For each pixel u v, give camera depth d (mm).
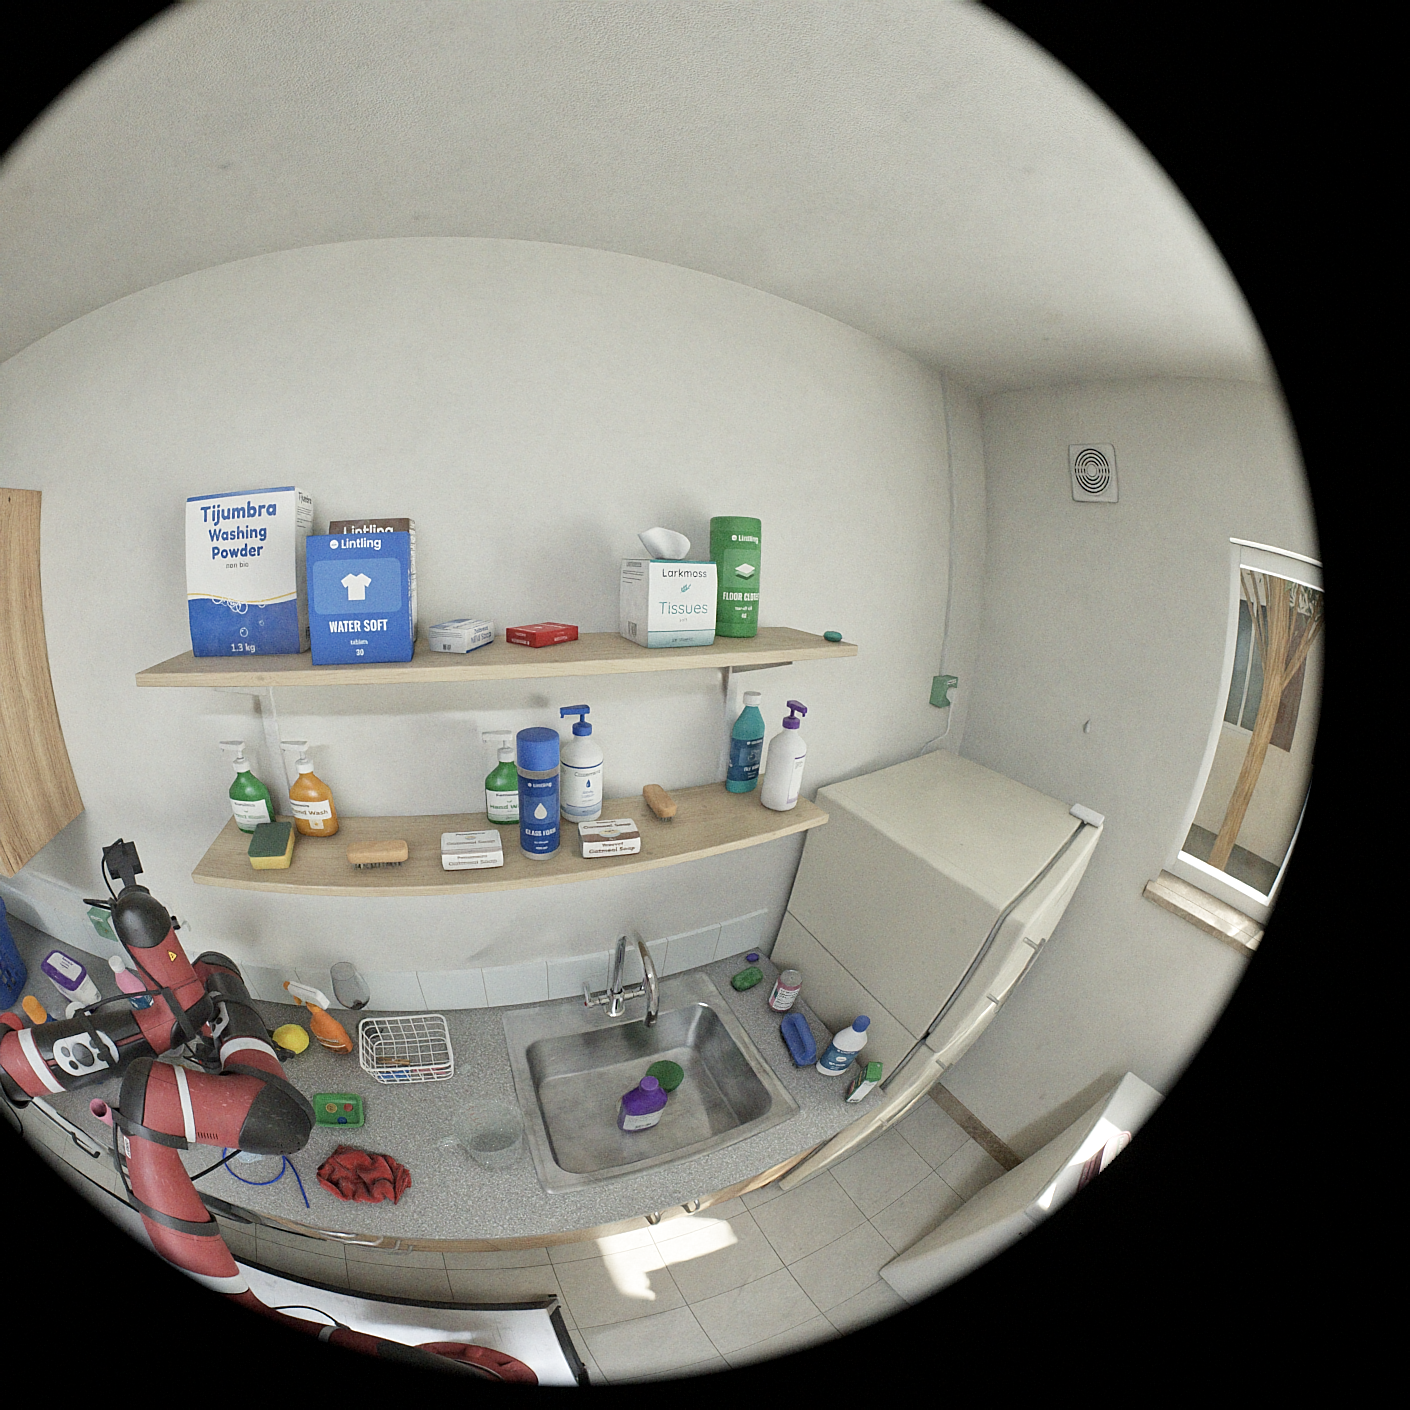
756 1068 669
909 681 1055
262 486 633
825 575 920
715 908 1010
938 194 320
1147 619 530
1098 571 688
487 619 764
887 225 449
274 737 691
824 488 887
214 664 509
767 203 491
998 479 999
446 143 379
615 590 810
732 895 1015
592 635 768
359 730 739
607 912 929
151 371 520
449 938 848
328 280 588
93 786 594
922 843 677
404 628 555
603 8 147
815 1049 635
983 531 1075
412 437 684
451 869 622
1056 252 272
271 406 611
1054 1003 533
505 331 687
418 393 673
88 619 560
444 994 856
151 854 651
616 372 745
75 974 423
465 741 788
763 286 761
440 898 827
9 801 344
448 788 794
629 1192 398
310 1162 354
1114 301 259
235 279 532
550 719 819
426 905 822
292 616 578
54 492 487
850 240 528
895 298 666
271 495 542
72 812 539
